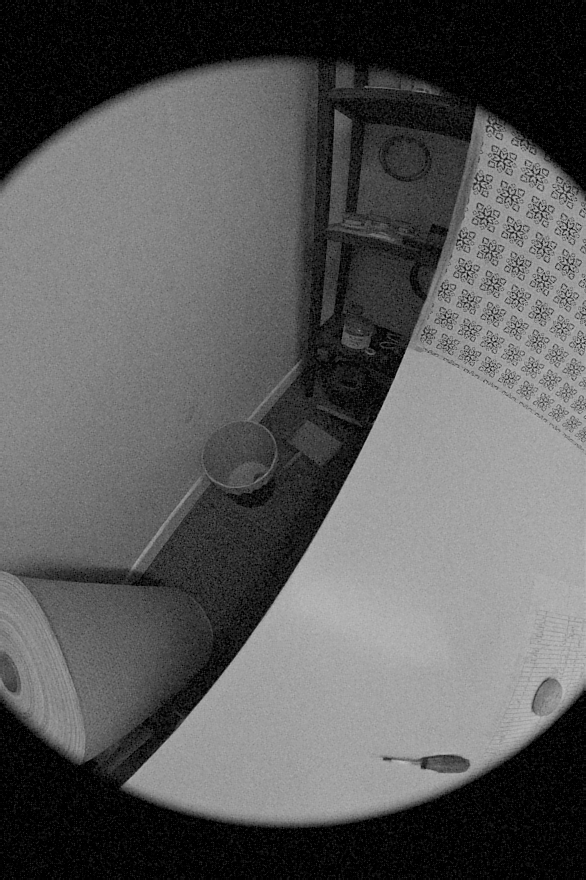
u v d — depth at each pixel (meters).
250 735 0.165
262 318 0.896
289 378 1.395
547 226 0.157
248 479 1.128
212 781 0.108
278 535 0.998
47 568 0.426
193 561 0.930
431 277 0.804
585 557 0.236
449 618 0.243
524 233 0.200
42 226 0.164
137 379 0.542
